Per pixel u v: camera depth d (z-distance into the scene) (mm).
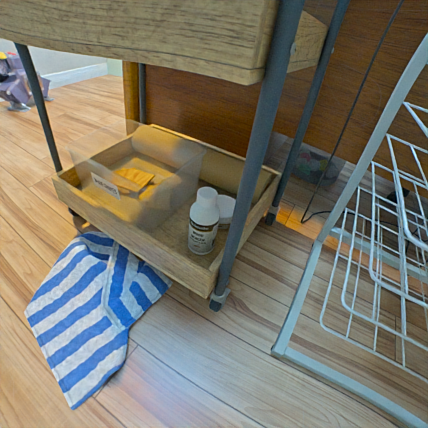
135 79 690
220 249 458
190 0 146
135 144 593
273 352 399
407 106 313
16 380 321
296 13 139
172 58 182
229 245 315
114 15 181
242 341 428
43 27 233
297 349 424
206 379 371
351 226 707
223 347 417
